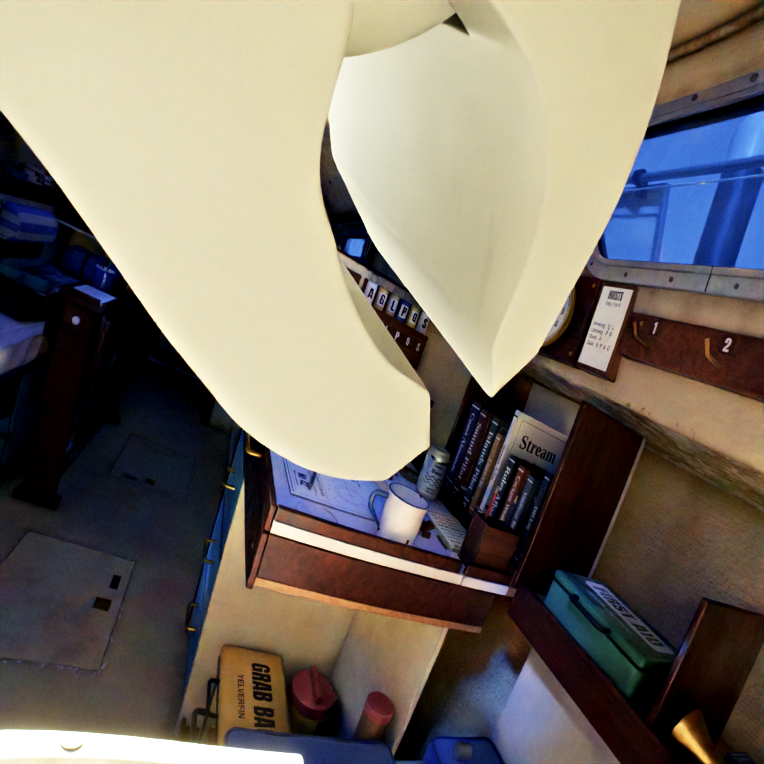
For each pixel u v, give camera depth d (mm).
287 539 687
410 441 85
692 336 608
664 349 647
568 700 803
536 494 958
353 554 736
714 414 570
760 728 695
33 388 1586
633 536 1082
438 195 78
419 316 1502
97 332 1571
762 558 789
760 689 717
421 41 60
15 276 1719
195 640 1134
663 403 653
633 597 1010
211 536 1389
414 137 79
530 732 855
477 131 61
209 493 2329
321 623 1174
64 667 1080
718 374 558
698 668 600
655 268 697
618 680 665
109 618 1290
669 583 947
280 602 1116
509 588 887
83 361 1518
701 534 919
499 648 1244
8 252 1899
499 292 71
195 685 1072
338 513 818
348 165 109
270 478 744
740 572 818
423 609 815
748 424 524
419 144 78
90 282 1702
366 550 743
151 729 1063
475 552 861
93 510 1685
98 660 1148
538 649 795
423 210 84
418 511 790
